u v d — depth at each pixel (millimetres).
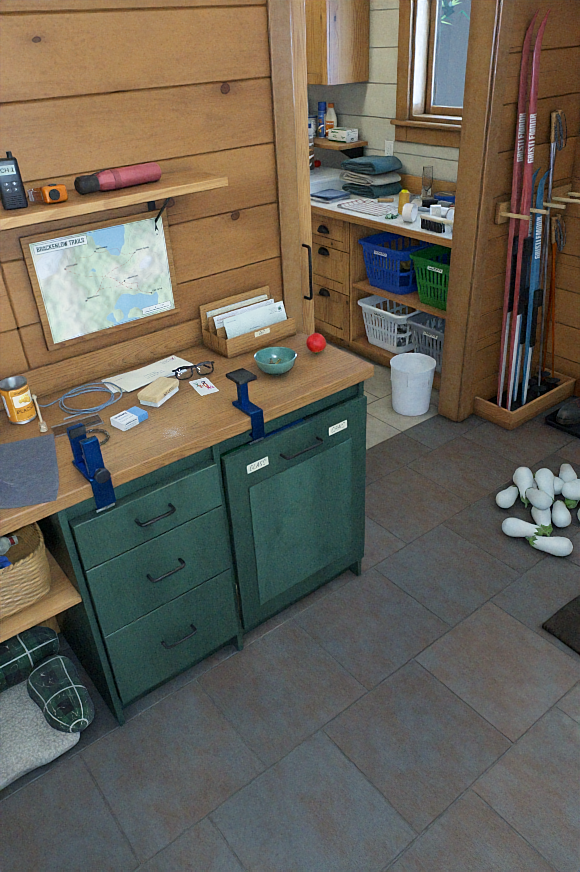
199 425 1782
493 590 2437
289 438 1960
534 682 2095
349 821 1755
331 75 3842
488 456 3178
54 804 1829
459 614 2346
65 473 1614
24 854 1720
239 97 1998
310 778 1860
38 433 1783
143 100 1825
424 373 3390
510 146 2866
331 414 2035
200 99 1925
